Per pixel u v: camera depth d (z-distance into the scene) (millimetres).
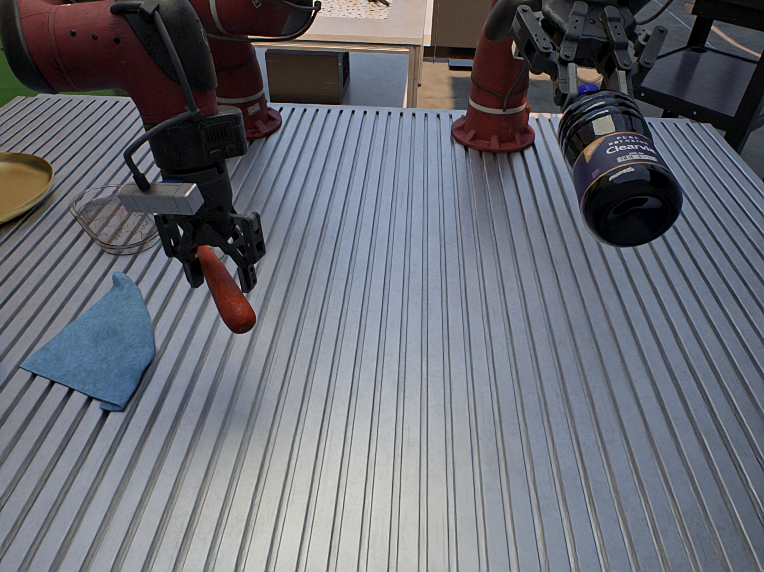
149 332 849
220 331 872
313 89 2962
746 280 982
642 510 655
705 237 1080
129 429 733
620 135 379
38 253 1019
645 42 488
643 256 1032
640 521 645
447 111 1527
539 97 3766
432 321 894
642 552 618
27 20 554
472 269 997
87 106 1528
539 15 494
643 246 1055
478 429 739
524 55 488
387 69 3481
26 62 555
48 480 676
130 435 726
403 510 652
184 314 900
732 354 847
